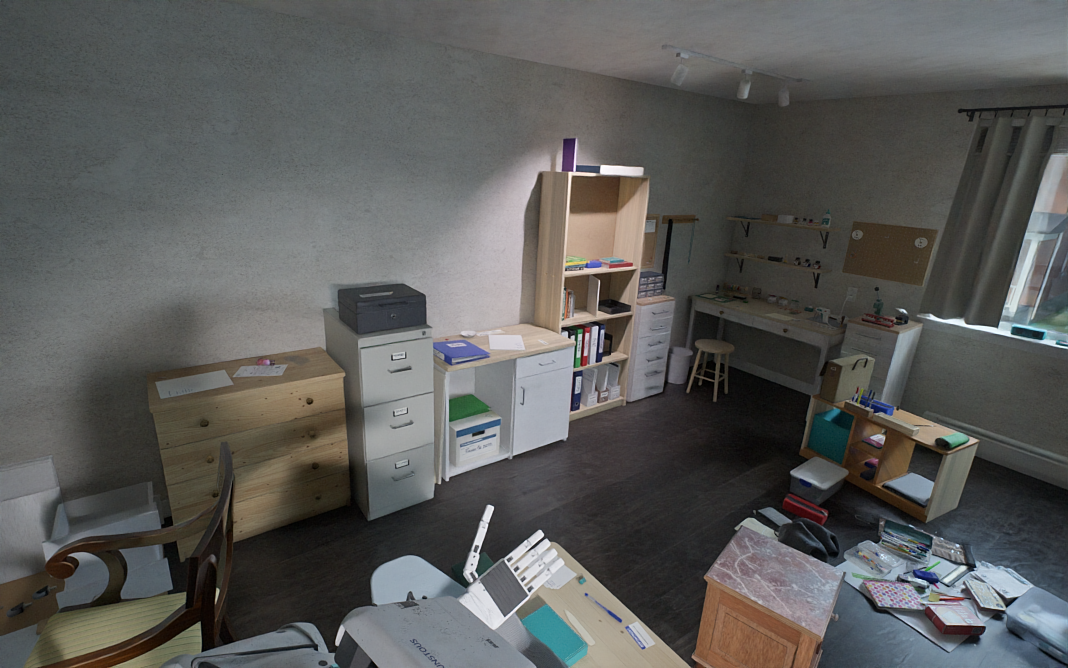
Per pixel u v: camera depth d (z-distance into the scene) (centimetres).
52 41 201.1
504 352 315.7
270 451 249.7
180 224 240.8
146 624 158.0
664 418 405.4
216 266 253.8
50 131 207.4
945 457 283.5
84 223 220.9
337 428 266.9
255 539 257.5
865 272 411.9
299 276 277.7
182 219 240.7
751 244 488.6
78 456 241.6
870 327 375.7
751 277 493.2
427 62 287.2
